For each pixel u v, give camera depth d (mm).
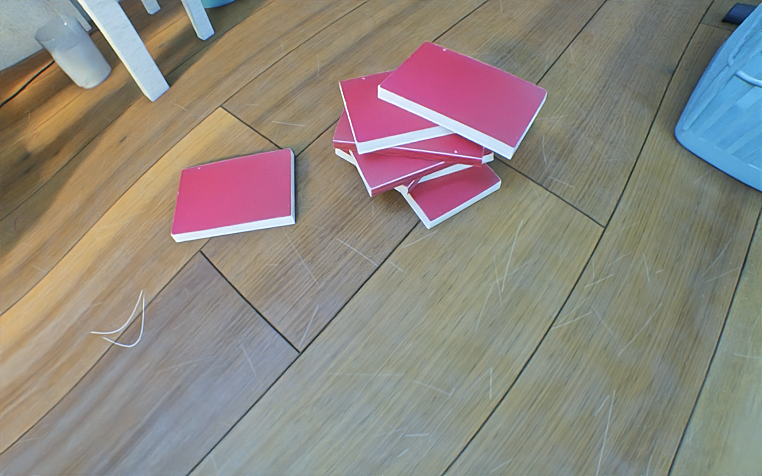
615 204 470
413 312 429
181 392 400
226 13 784
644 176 487
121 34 523
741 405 336
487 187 479
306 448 365
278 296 450
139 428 379
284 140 566
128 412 388
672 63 604
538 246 453
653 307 399
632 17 681
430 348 408
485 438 356
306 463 357
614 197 475
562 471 328
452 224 477
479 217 478
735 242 425
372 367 403
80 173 587
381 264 462
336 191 514
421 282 445
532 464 336
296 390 396
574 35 651
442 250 462
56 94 726
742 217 441
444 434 363
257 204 495
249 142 571
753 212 443
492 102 422
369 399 387
